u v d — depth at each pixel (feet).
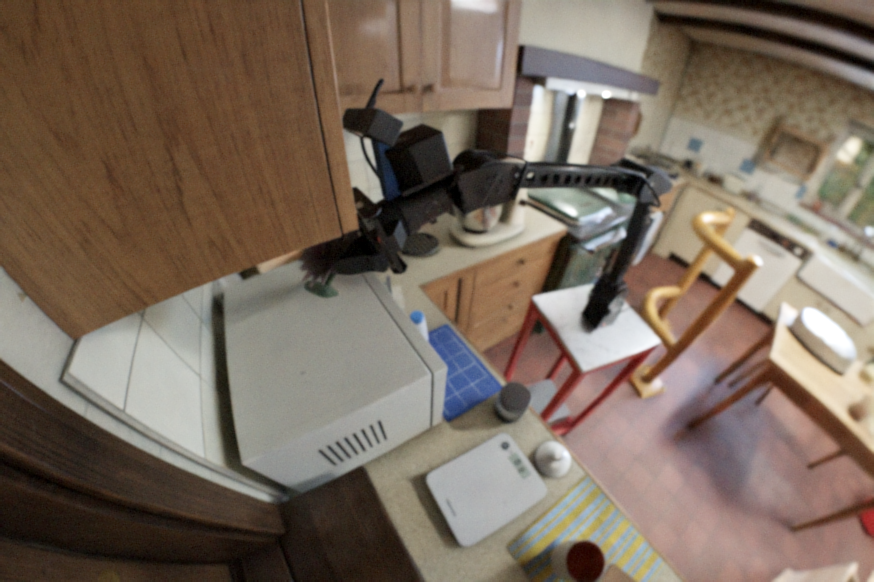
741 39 4.153
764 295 5.996
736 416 4.417
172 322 1.234
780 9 1.903
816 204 4.769
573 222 4.479
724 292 3.379
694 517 3.246
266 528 1.124
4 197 0.317
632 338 2.700
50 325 0.501
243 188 0.661
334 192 0.817
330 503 1.435
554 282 5.137
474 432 2.070
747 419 4.310
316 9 0.487
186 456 0.902
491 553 1.442
